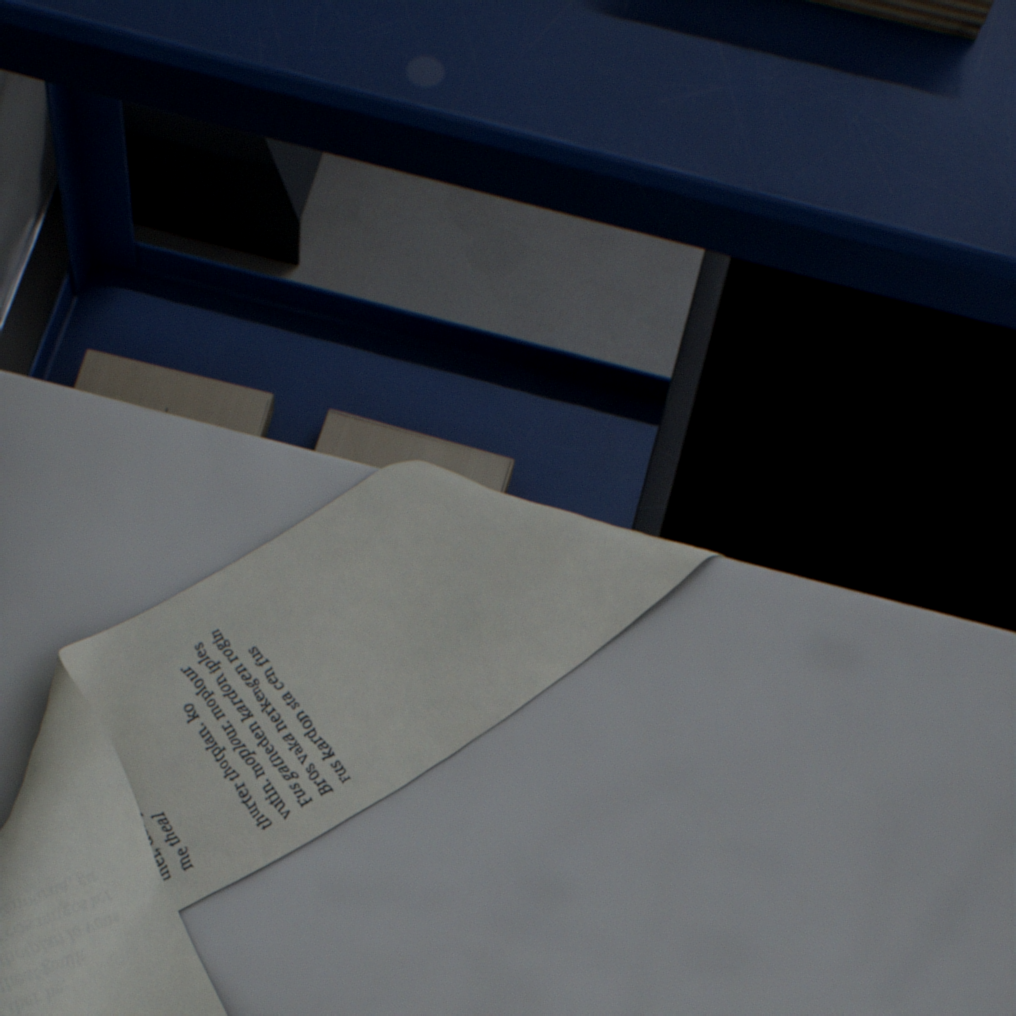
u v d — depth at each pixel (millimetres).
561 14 619
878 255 583
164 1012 452
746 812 474
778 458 1335
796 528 1367
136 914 457
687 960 463
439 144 587
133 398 1353
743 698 483
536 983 459
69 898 450
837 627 490
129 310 1394
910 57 622
